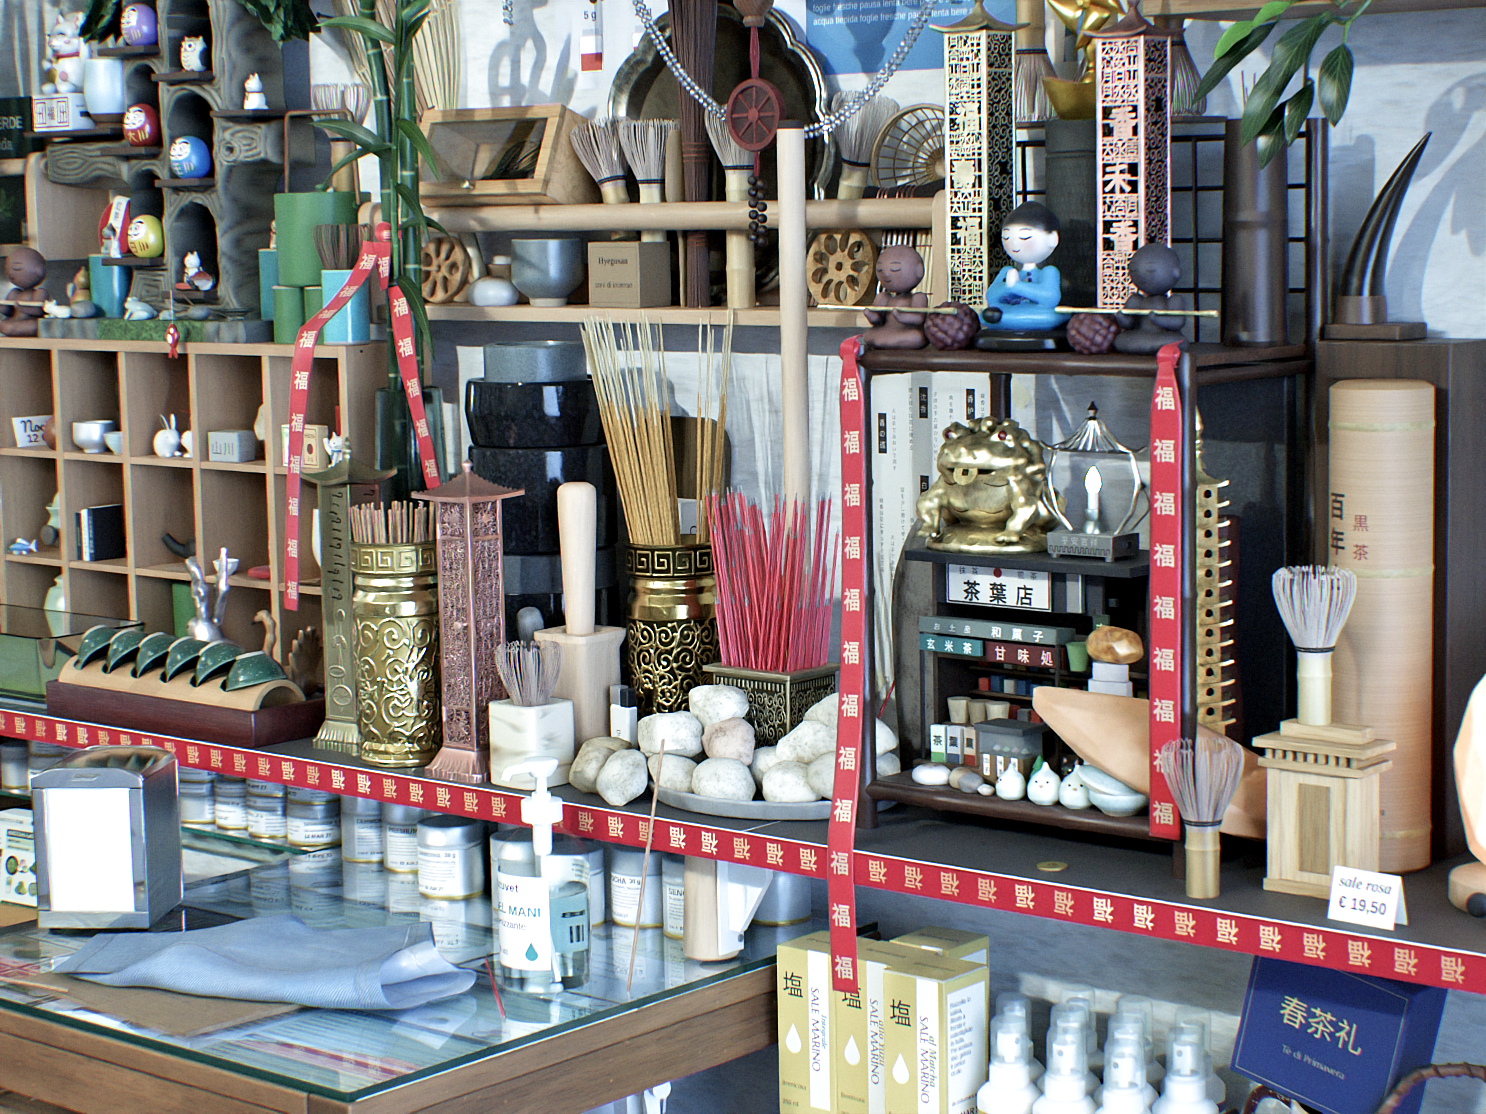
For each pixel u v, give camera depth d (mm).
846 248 2462
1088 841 2211
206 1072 2192
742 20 2553
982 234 2220
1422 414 2045
